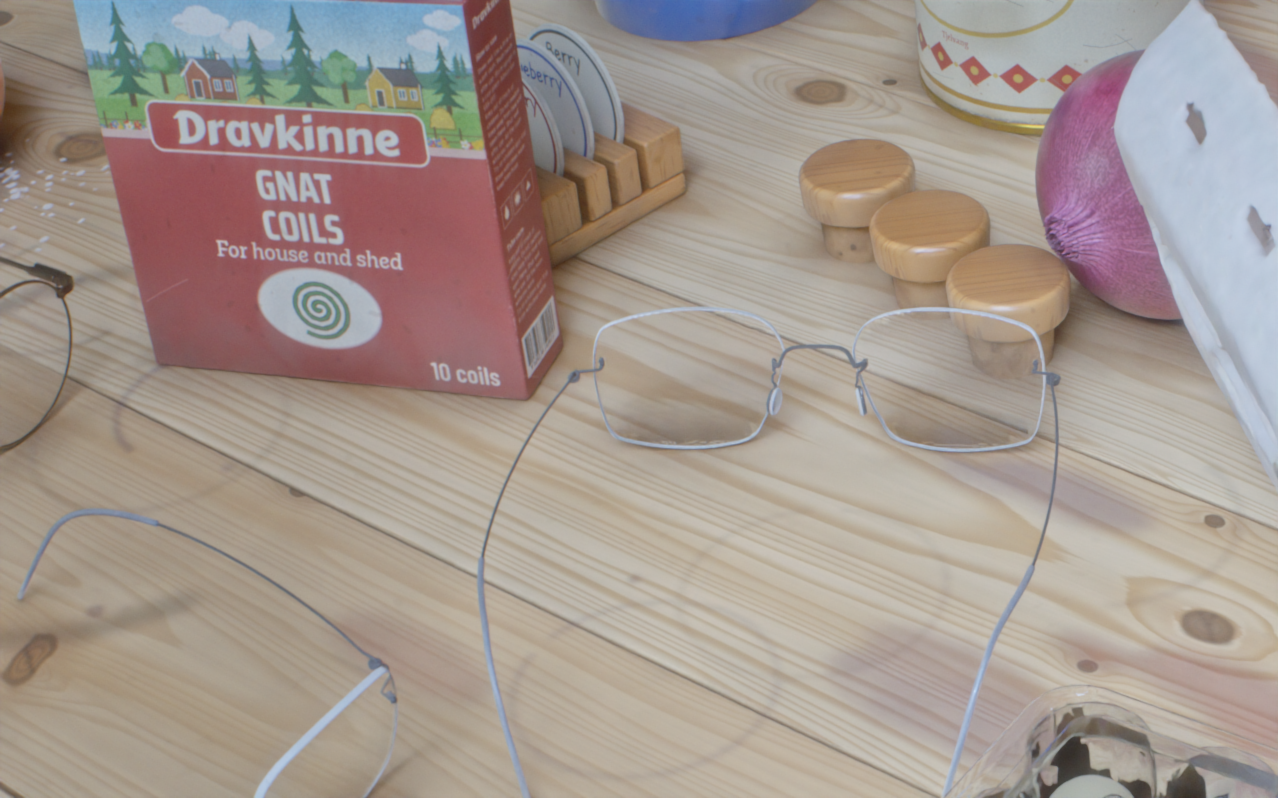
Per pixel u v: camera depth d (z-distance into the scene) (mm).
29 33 1026
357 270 811
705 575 766
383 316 819
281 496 798
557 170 879
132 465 812
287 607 760
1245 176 663
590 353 846
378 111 775
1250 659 736
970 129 938
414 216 794
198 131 792
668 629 750
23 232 915
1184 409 817
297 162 791
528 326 821
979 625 748
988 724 719
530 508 790
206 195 805
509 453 810
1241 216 660
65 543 785
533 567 770
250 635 752
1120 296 826
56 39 1020
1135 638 743
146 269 827
